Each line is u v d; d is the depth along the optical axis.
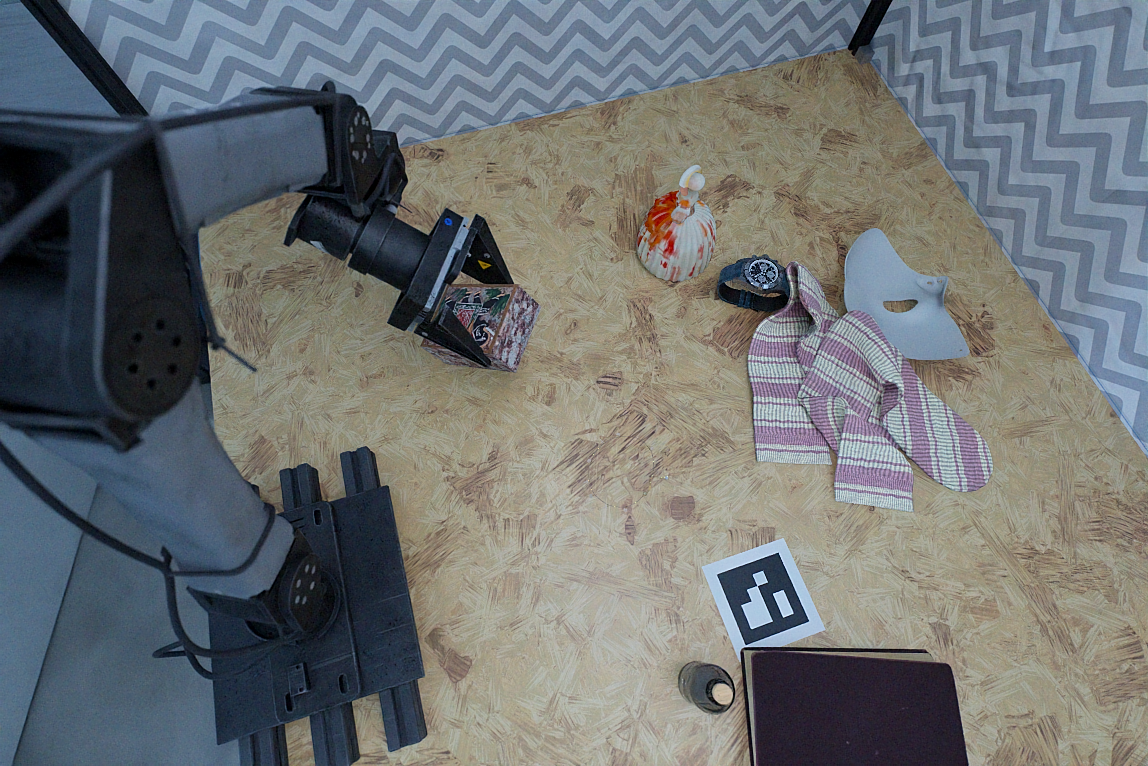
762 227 0.781
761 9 0.800
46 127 0.250
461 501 0.639
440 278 0.509
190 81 0.660
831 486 0.648
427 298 0.498
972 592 0.607
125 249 0.241
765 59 0.883
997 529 0.632
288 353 0.706
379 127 0.788
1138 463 0.661
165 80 0.651
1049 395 0.691
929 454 0.658
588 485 0.647
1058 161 0.669
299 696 0.526
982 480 0.648
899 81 0.856
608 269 0.754
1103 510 0.640
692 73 0.865
